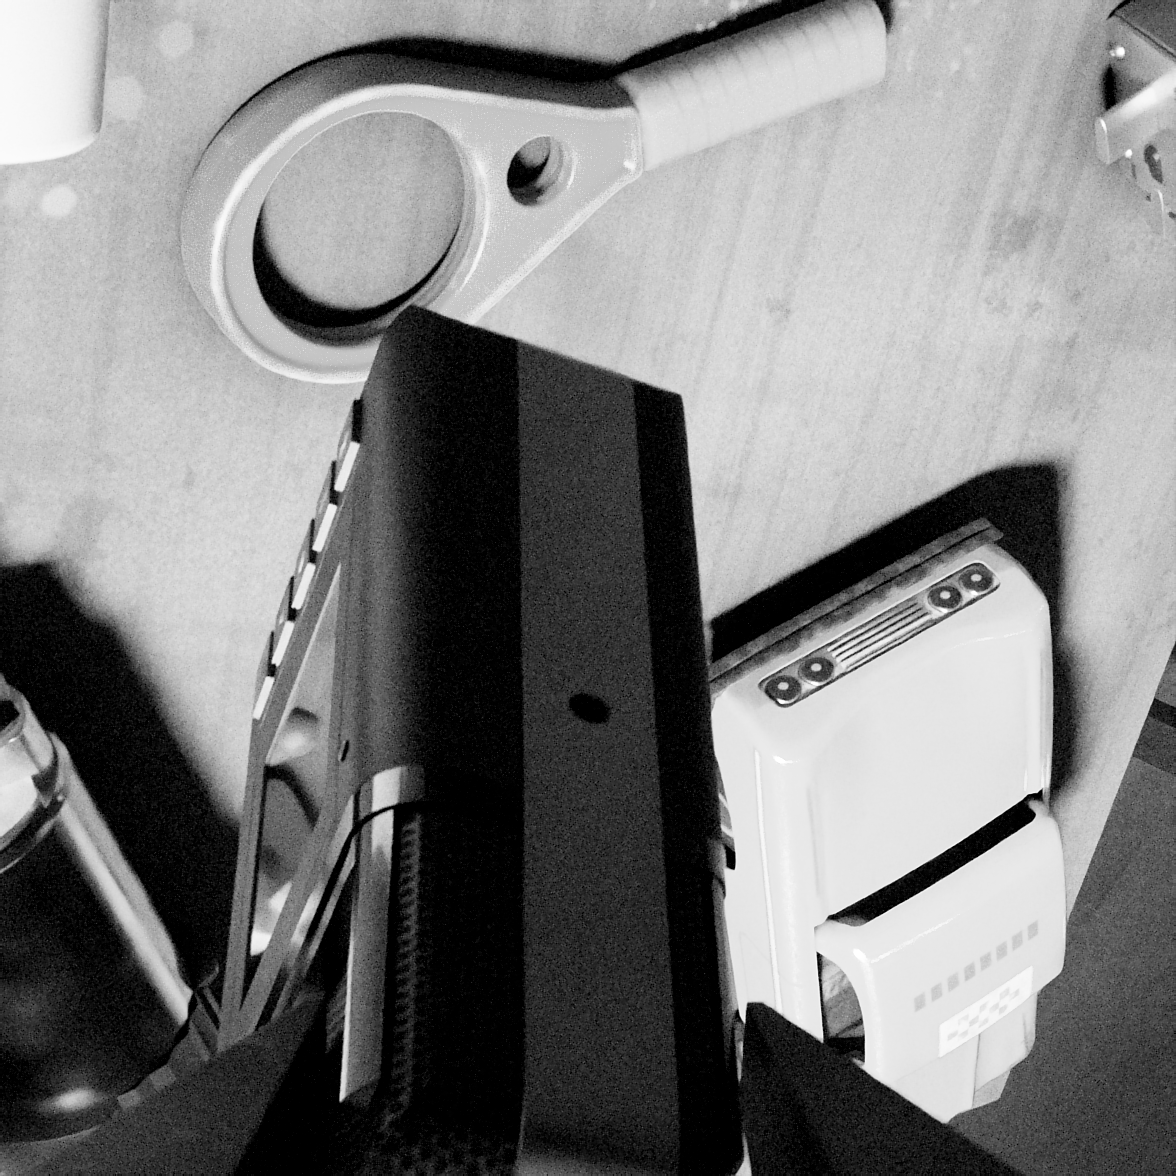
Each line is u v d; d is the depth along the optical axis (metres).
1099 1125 2.685
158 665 0.554
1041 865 0.701
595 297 0.569
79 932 0.513
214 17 0.475
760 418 0.624
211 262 0.489
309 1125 0.219
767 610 0.668
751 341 0.607
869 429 0.651
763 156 0.576
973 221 0.631
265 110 0.485
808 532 0.660
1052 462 0.707
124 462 0.518
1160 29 0.611
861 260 0.614
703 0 0.541
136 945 0.530
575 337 0.572
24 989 0.511
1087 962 2.460
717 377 0.606
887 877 0.684
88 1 0.274
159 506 0.530
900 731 0.656
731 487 0.632
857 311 0.623
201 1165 0.190
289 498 0.549
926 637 0.650
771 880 0.668
